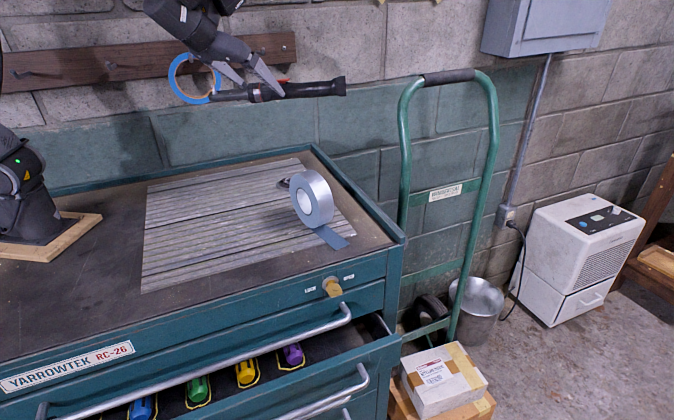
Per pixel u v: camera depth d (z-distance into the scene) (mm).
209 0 516
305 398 589
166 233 642
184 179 819
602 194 1784
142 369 516
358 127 1057
